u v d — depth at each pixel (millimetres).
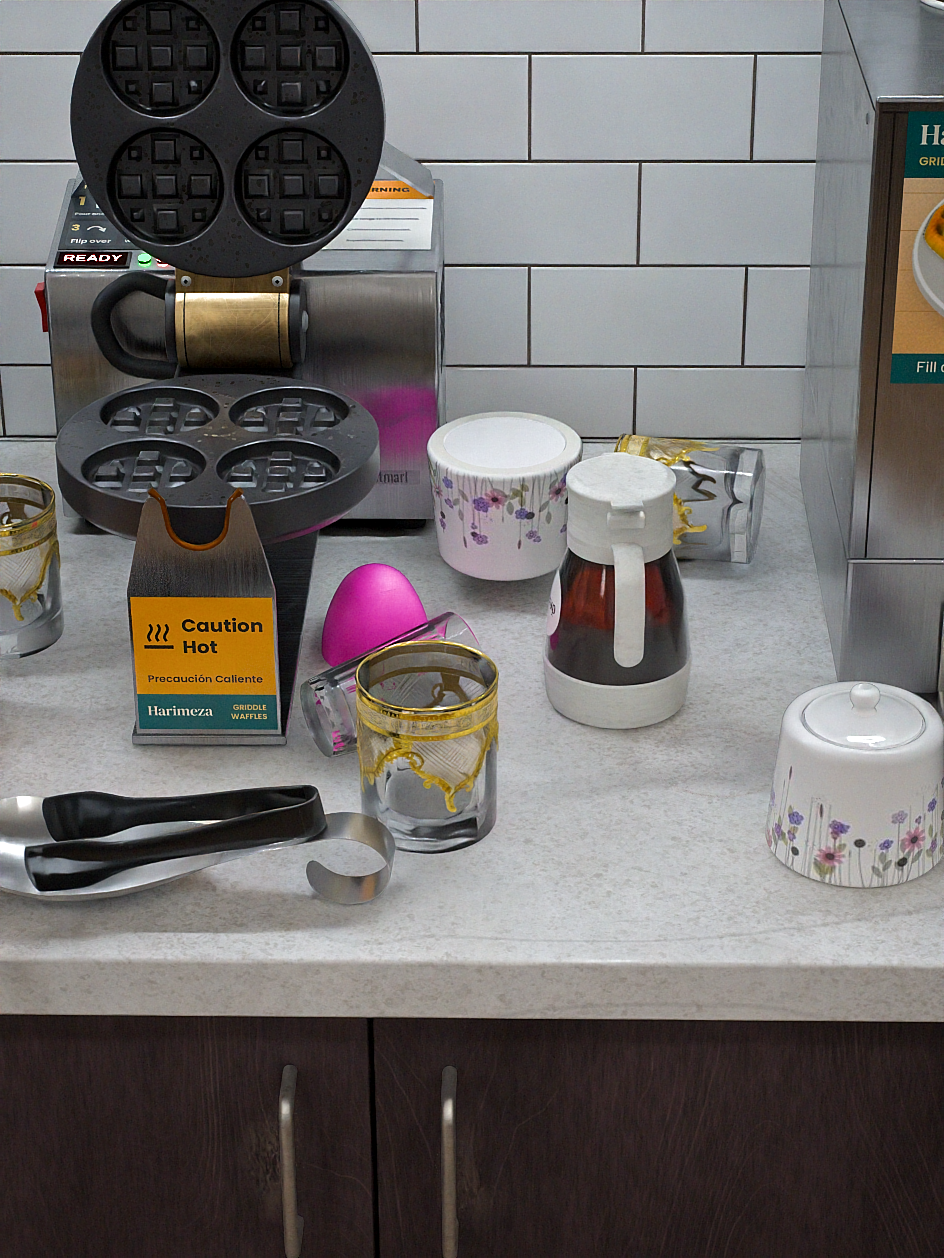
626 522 1645
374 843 1528
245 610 1647
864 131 1595
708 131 1965
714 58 1941
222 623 1652
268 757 1684
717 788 1649
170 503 1645
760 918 1531
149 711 1681
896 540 1666
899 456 1640
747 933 1519
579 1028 1553
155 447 1727
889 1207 1606
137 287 1829
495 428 1858
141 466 1698
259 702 1676
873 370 1616
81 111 1770
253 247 1794
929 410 1626
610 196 1989
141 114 1770
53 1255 1637
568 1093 1574
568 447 1829
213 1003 1514
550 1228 1619
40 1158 1604
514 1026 1553
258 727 1684
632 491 1653
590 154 1975
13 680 1768
